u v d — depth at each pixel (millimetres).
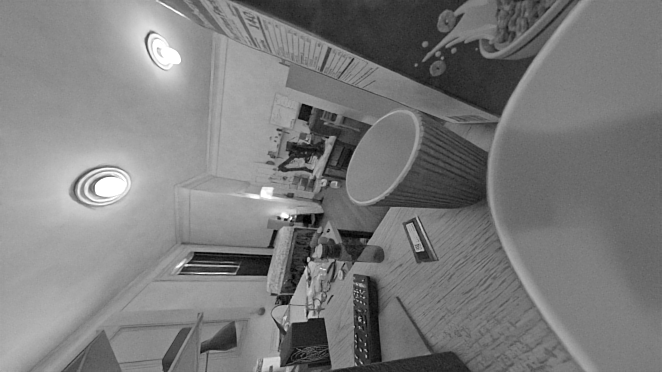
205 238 4366
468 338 133
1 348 1581
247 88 3916
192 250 4146
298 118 4313
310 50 108
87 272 2176
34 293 1706
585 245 55
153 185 2865
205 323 1334
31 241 1577
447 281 159
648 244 54
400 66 104
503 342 115
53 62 1402
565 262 52
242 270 4145
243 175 4943
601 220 58
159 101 2514
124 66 1926
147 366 1038
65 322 2083
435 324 159
